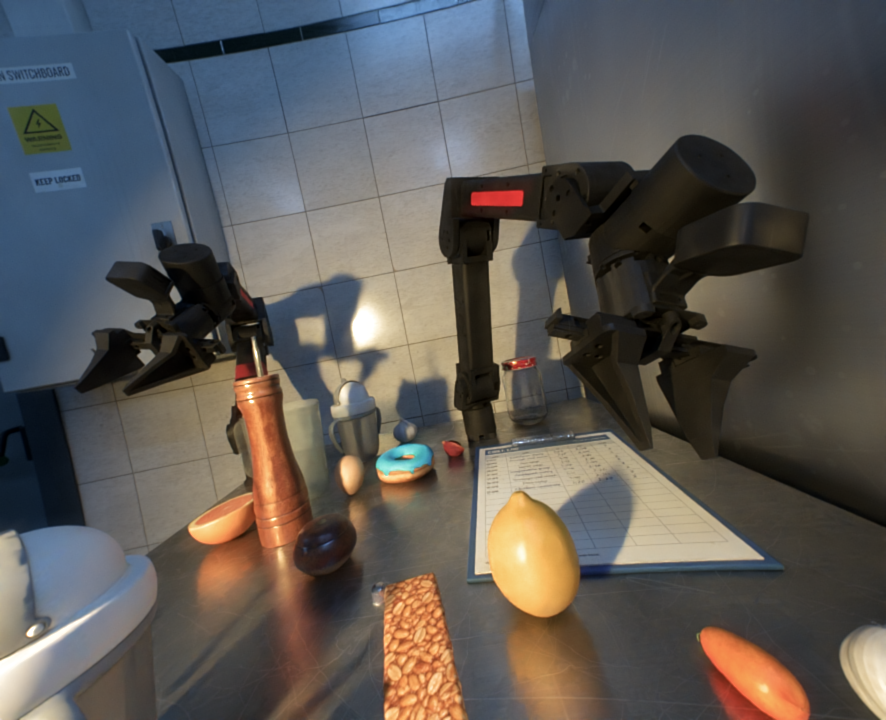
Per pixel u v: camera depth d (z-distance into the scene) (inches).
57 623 6.53
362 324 37.23
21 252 32.02
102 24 36.31
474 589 11.32
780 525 12.01
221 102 36.41
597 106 23.63
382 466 20.75
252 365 29.12
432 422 37.61
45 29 34.31
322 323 37.31
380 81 36.00
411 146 36.24
